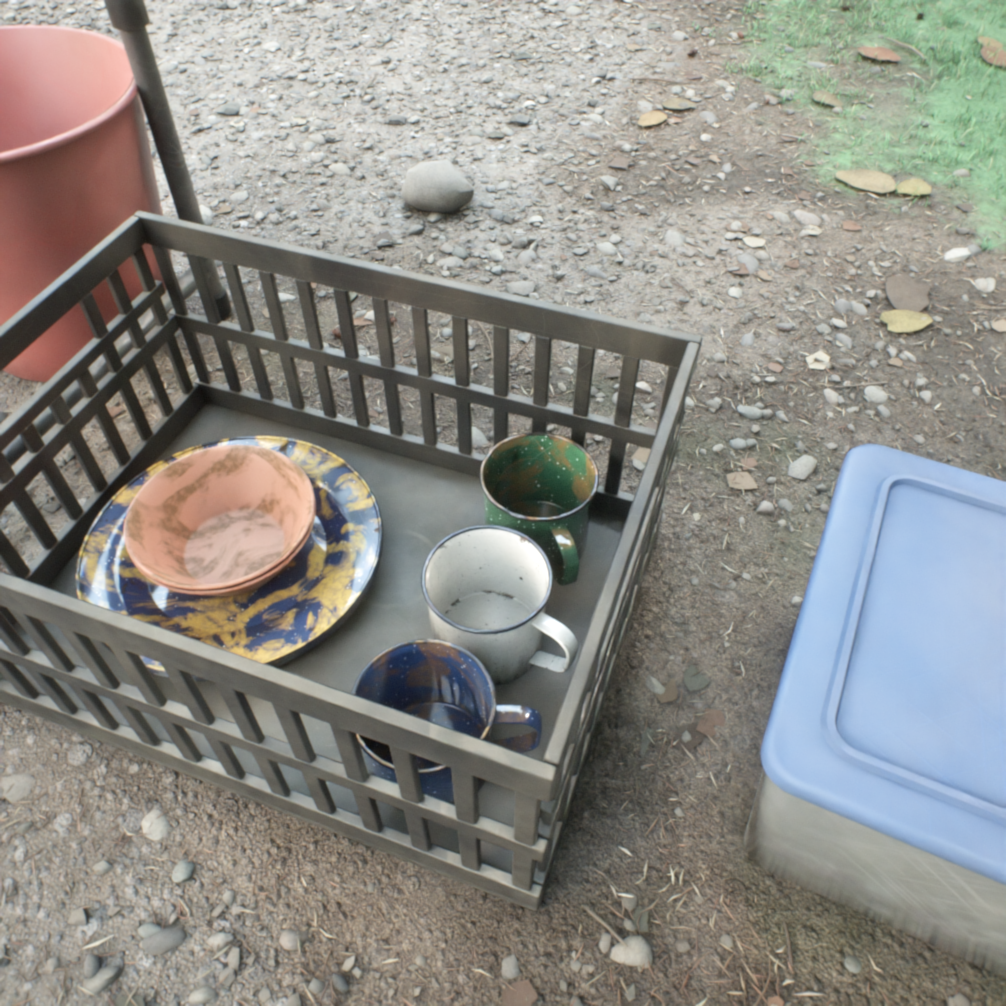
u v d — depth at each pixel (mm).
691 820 559
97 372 747
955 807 396
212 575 651
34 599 429
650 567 688
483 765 381
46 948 509
